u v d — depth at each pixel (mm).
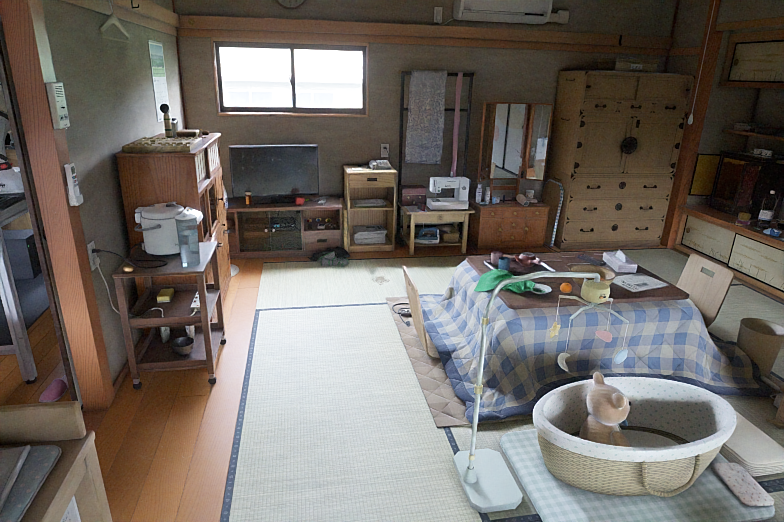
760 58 4094
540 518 1842
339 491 1941
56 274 2115
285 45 4271
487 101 4685
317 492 1934
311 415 2373
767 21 3787
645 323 2662
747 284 4112
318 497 1911
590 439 1941
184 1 3988
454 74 4466
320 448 2164
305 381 2635
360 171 4350
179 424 2282
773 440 2163
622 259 3110
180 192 2671
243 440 2197
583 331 2604
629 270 3051
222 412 2373
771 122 4448
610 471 1807
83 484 936
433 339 2941
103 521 975
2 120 2455
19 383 2538
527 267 3072
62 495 810
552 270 3015
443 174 4850
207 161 3049
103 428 2239
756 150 4309
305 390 2560
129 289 2774
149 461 2059
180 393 2503
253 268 4132
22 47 1819
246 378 2645
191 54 4125
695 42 4496
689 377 2623
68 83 2107
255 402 2454
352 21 4254
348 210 4426
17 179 2496
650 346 2729
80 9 2244
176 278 2824
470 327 2875
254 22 4087
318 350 2934
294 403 2456
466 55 4511
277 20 4112
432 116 4532
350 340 3055
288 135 4478
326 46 4300
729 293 3890
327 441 2207
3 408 875
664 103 4472
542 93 4749
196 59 4144
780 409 2341
